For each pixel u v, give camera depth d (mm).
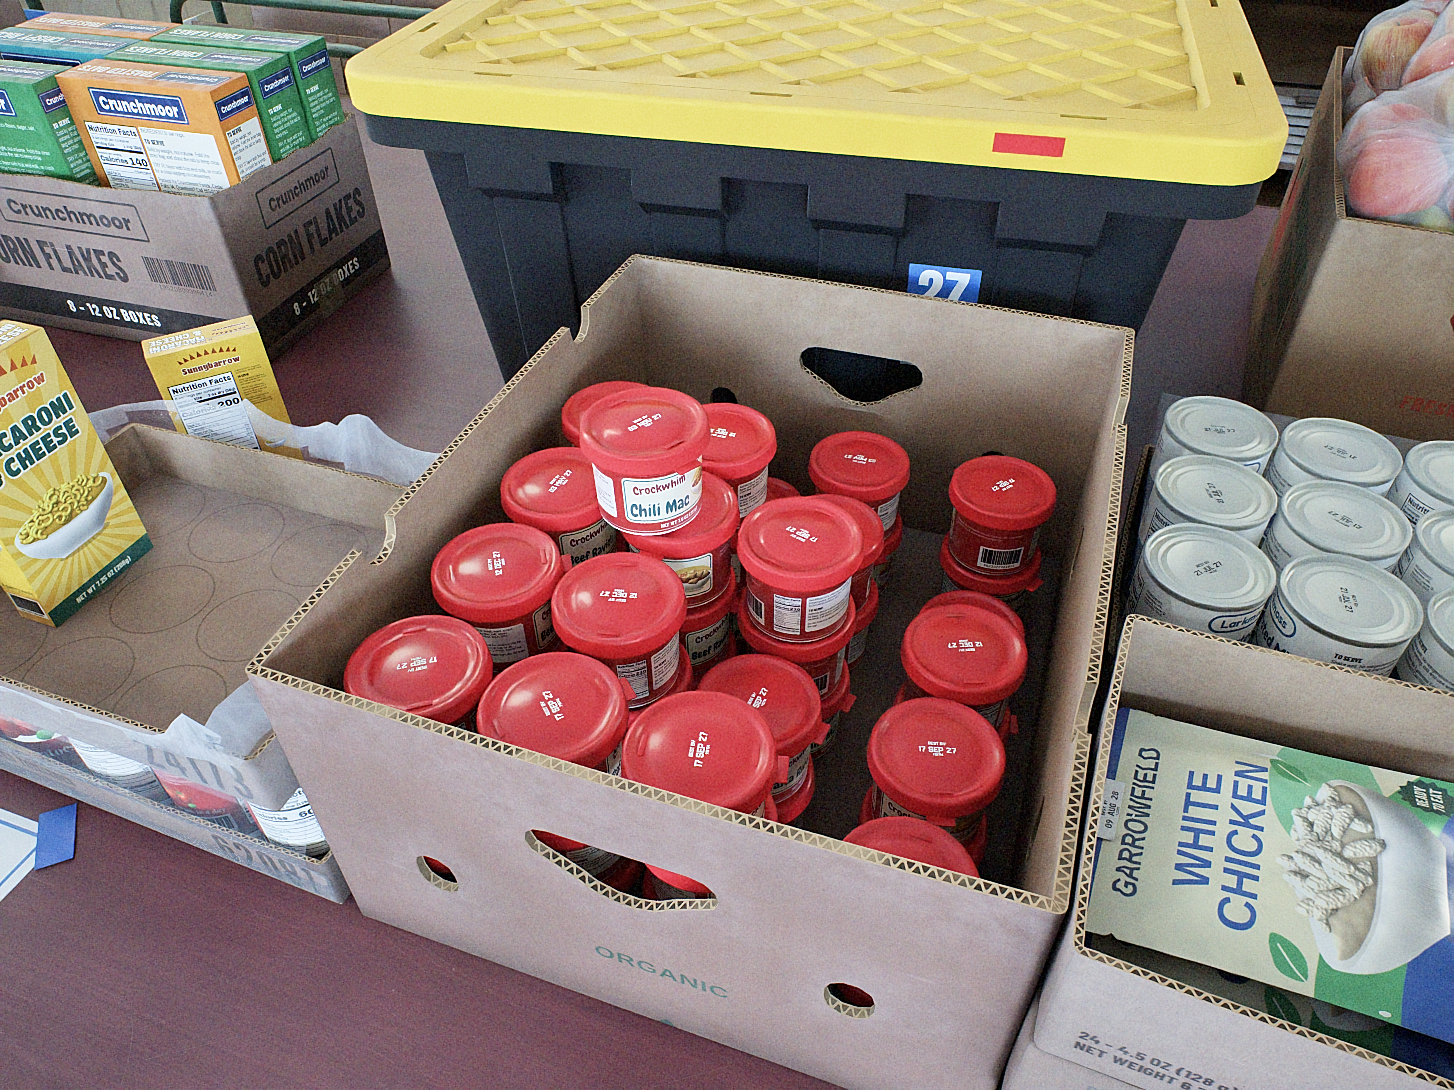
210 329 880
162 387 866
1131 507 743
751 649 680
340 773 546
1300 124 3102
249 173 1107
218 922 668
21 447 649
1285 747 504
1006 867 683
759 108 755
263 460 778
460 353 1202
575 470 685
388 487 743
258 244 1130
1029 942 428
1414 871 442
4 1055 606
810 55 865
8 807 737
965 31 914
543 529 653
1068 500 858
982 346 799
